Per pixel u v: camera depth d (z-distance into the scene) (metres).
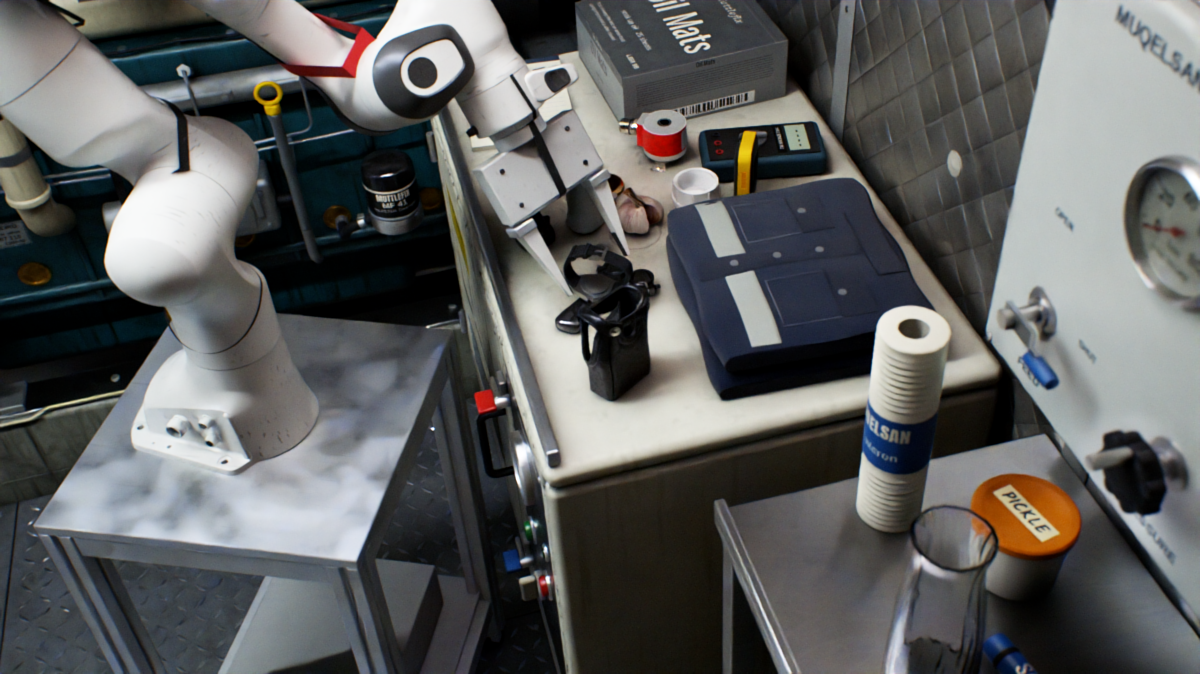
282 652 1.923
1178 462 0.951
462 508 1.961
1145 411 0.979
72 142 1.303
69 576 1.602
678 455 1.375
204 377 1.524
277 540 1.499
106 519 1.538
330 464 1.580
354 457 1.586
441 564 2.334
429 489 2.465
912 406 1.180
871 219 1.517
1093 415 1.052
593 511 1.399
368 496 1.539
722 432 1.378
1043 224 1.061
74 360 2.766
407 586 1.994
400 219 2.266
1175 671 1.181
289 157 2.210
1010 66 1.305
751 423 1.384
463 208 1.704
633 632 1.566
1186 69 0.851
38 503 2.500
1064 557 1.208
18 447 2.422
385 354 1.718
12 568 2.391
